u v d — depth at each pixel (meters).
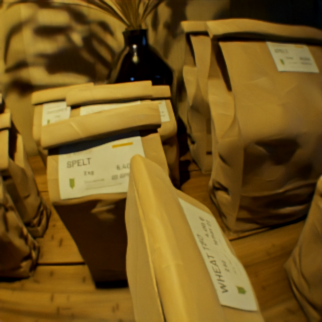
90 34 0.645
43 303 0.321
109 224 0.285
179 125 0.848
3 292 0.326
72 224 0.287
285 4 0.649
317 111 0.350
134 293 0.151
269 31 0.363
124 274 0.362
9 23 0.561
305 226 0.287
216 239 0.197
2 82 0.658
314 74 0.370
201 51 0.535
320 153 0.364
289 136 0.340
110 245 0.309
